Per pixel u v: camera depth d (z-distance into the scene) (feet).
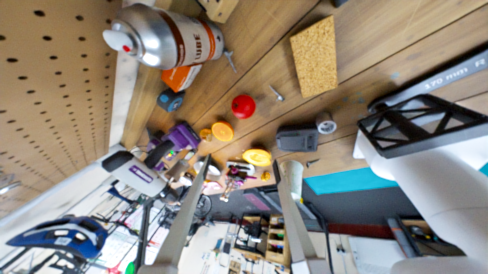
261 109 1.043
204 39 0.618
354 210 6.563
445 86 0.653
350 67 0.710
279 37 0.714
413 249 5.057
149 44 0.417
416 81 0.657
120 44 0.375
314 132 0.936
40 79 0.447
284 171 1.280
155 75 0.939
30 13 0.320
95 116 0.821
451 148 0.608
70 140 0.833
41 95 0.490
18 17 0.312
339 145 1.053
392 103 0.729
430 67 0.625
